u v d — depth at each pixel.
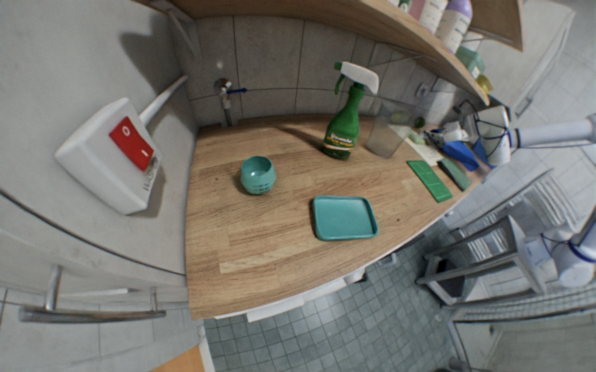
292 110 0.508
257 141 0.394
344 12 0.148
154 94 0.170
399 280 0.998
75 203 0.053
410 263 1.083
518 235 0.331
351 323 0.821
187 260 0.205
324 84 0.448
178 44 0.219
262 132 0.424
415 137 0.499
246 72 0.349
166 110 0.216
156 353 0.340
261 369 0.624
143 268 0.115
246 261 0.217
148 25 0.108
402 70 0.432
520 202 0.494
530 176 0.412
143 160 0.102
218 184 0.298
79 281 0.082
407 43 0.204
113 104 0.072
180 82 0.243
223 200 0.276
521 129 0.199
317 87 0.452
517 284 0.482
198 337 0.679
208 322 0.758
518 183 0.525
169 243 0.180
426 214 0.297
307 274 0.213
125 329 0.248
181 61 0.256
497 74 0.261
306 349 0.719
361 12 0.128
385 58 0.384
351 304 0.900
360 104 0.555
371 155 0.408
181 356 0.587
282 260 0.223
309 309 0.876
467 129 0.352
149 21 0.106
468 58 0.180
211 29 0.222
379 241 0.251
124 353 0.217
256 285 0.198
